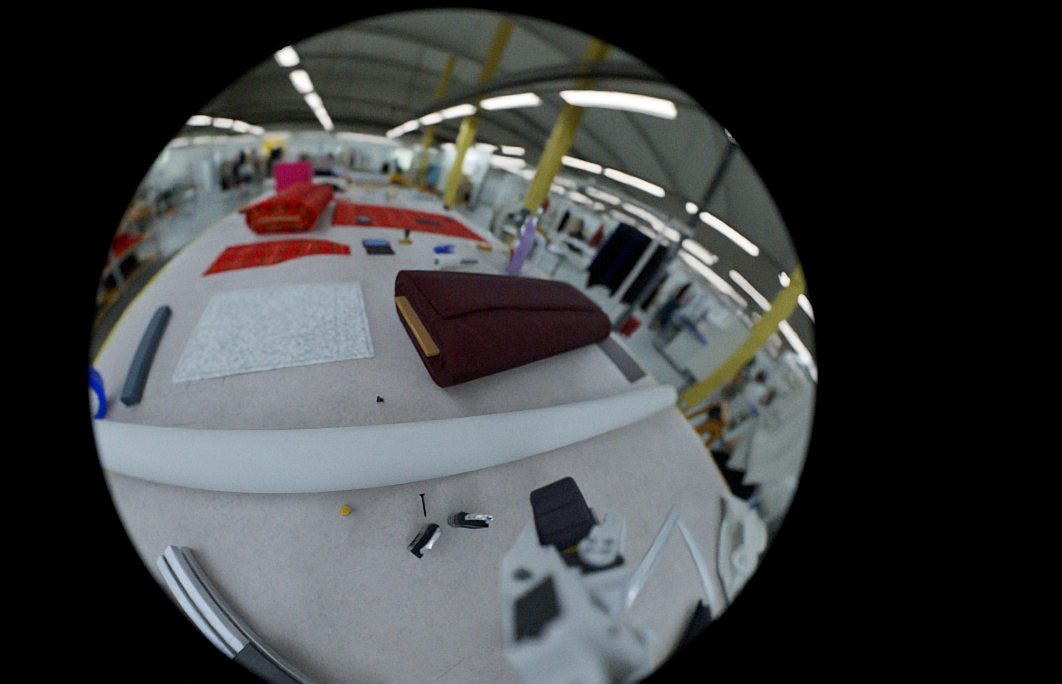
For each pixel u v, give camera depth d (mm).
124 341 206
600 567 77
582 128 6574
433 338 378
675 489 379
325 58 3155
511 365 412
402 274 442
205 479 148
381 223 1042
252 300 415
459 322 347
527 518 283
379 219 1095
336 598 161
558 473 348
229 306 382
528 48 2484
